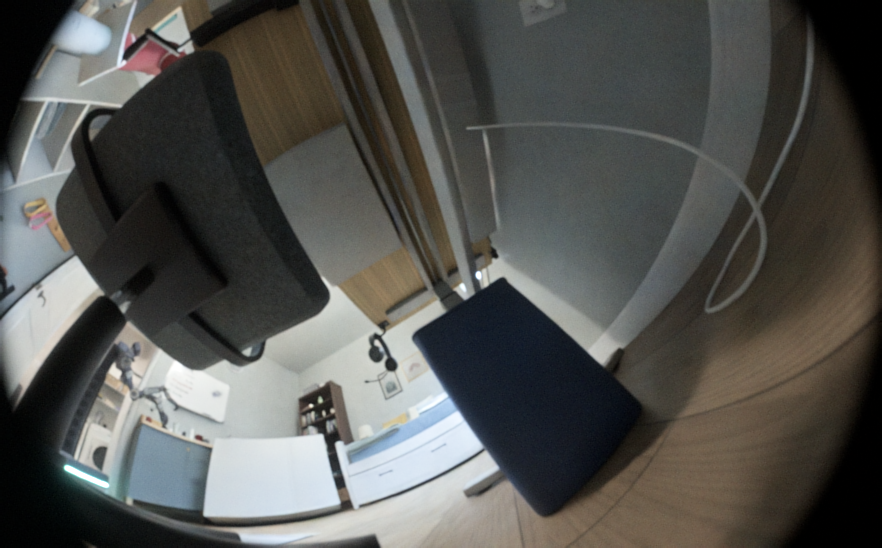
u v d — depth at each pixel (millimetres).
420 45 281
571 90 254
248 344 245
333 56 266
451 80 356
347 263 529
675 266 228
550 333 236
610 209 342
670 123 133
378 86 363
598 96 217
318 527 318
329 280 523
